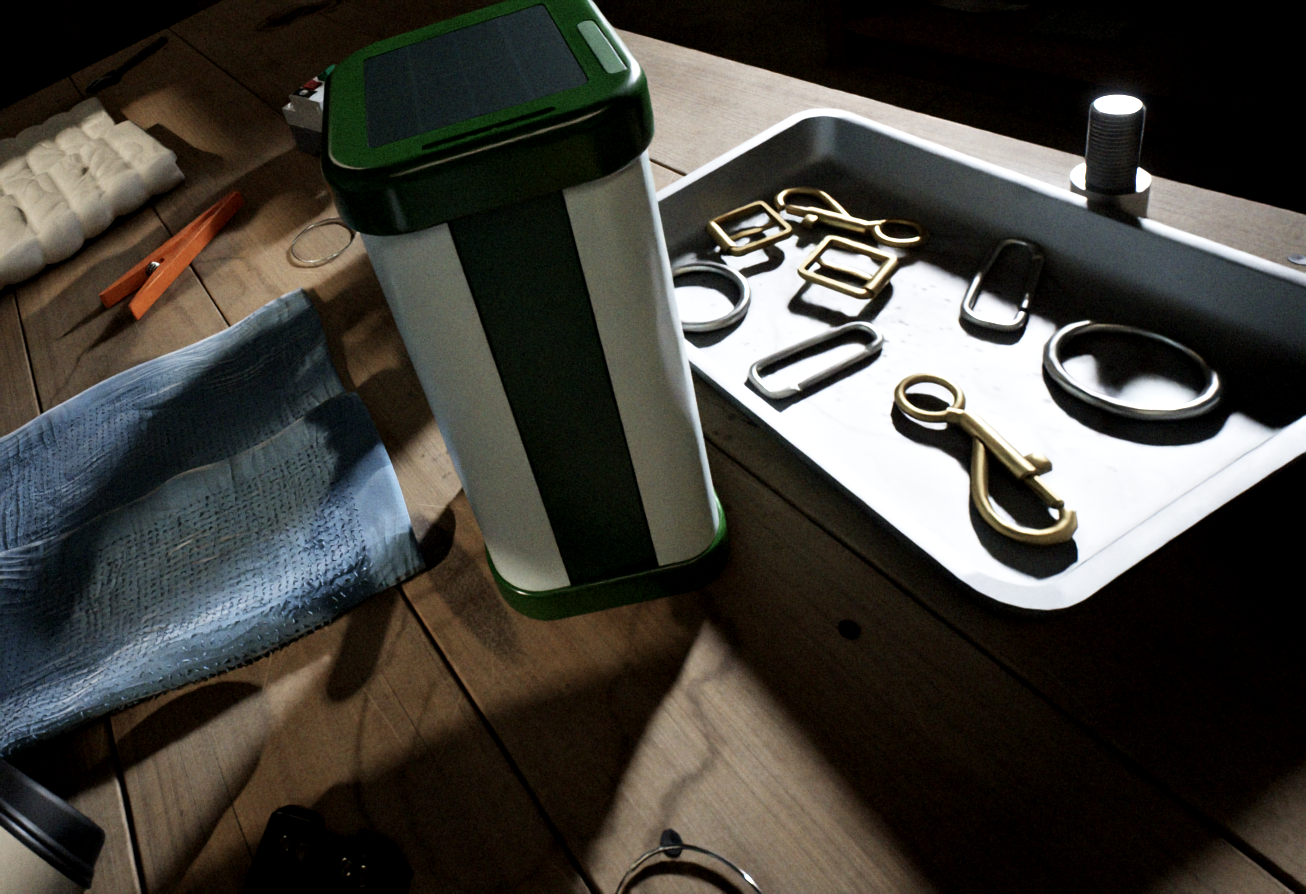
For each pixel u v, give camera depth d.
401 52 0.333
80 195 0.852
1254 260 0.375
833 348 0.439
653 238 0.285
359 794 0.343
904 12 1.947
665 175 0.612
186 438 0.539
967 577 0.306
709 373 0.414
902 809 0.288
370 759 0.352
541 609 0.368
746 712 0.323
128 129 0.958
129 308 0.696
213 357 0.599
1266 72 1.447
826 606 0.344
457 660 0.374
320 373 0.549
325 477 0.471
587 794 0.318
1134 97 1.563
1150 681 0.297
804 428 0.407
